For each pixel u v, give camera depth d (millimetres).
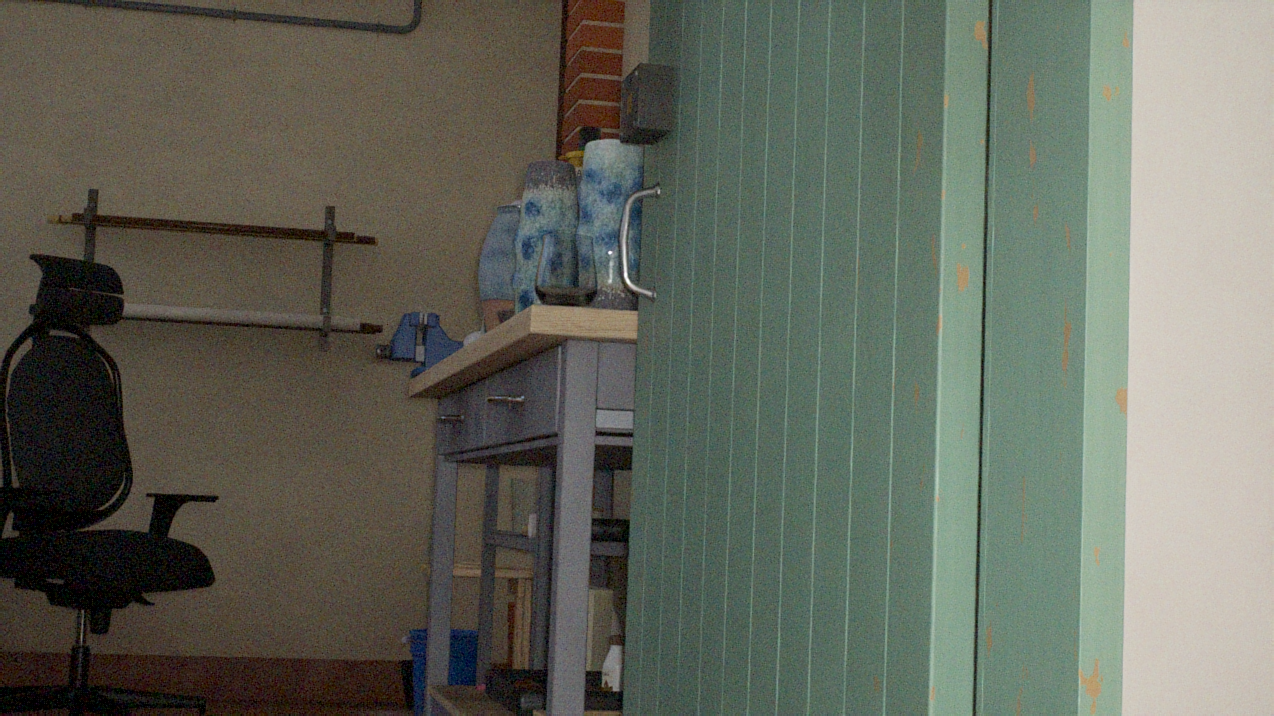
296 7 5887
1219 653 1183
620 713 3279
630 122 2304
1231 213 1208
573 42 5305
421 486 5860
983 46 1402
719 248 2012
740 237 1931
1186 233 1200
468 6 6010
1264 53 1223
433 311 5910
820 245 1666
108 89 5739
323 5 5906
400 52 5950
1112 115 1195
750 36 1937
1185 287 1197
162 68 5780
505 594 5892
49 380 4745
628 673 2330
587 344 2485
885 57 1525
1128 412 1182
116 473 4855
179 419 5712
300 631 5744
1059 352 1215
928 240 1407
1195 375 1194
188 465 5707
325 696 5745
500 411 3028
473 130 5983
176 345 5726
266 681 5709
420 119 5948
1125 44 1201
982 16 1403
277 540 5749
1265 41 1224
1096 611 1166
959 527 1368
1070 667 1173
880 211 1516
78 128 5711
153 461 5685
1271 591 1194
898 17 1500
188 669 5660
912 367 1425
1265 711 1187
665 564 2171
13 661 5550
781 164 1800
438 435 3898
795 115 1766
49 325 4799
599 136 4640
